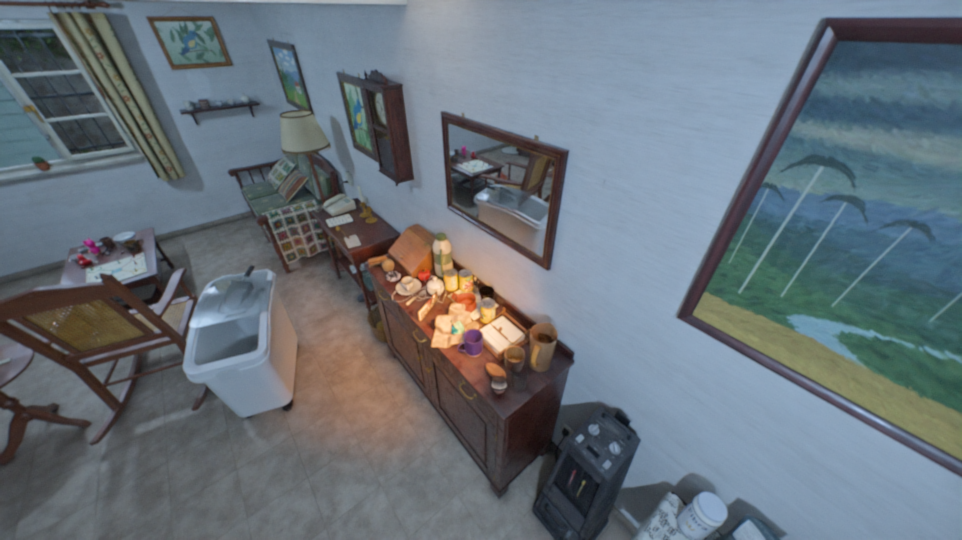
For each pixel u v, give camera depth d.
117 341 1.995
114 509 1.801
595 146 1.041
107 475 1.933
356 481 1.900
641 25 0.821
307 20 2.442
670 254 0.988
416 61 1.598
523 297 1.663
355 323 2.864
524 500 1.824
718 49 0.727
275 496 1.843
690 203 0.891
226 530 1.725
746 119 0.736
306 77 2.959
